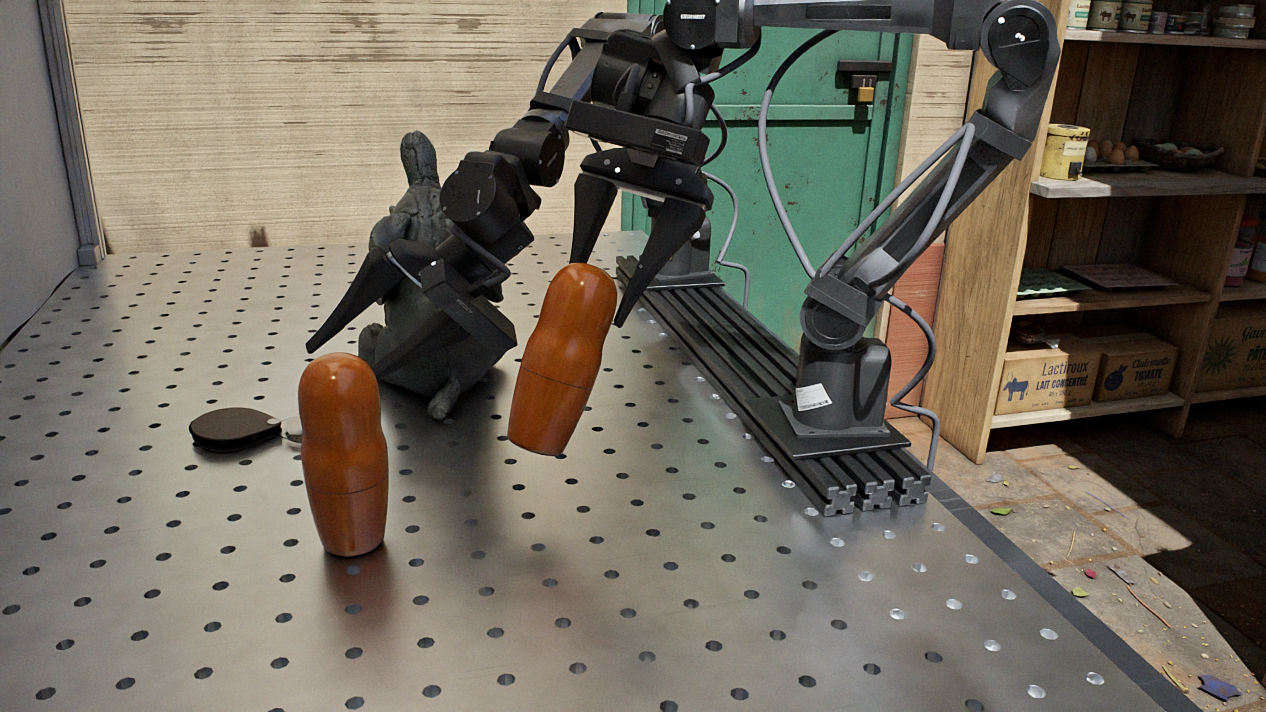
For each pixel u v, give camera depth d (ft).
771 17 2.627
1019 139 2.509
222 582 2.365
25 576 2.341
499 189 2.783
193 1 6.319
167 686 2.004
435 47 6.870
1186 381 8.872
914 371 9.135
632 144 2.591
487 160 2.798
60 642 2.122
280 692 2.005
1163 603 6.555
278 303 4.331
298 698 1.991
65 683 1.995
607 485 2.882
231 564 2.432
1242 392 9.121
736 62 2.747
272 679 2.041
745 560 2.531
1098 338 8.989
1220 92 8.238
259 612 2.254
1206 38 7.409
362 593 2.341
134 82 6.406
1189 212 8.687
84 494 2.721
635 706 2.008
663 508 2.768
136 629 2.174
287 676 2.052
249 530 2.583
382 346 3.379
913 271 8.693
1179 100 8.686
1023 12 2.361
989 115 2.510
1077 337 8.807
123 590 2.309
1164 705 2.051
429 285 2.743
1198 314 8.678
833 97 8.085
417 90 6.950
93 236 4.835
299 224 7.082
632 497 2.821
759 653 2.180
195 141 6.660
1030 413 8.499
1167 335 9.058
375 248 2.880
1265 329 8.967
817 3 2.575
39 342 3.801
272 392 3.427
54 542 2.487
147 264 4.836
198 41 6.421
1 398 3.299
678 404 3.443
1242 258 8.611
